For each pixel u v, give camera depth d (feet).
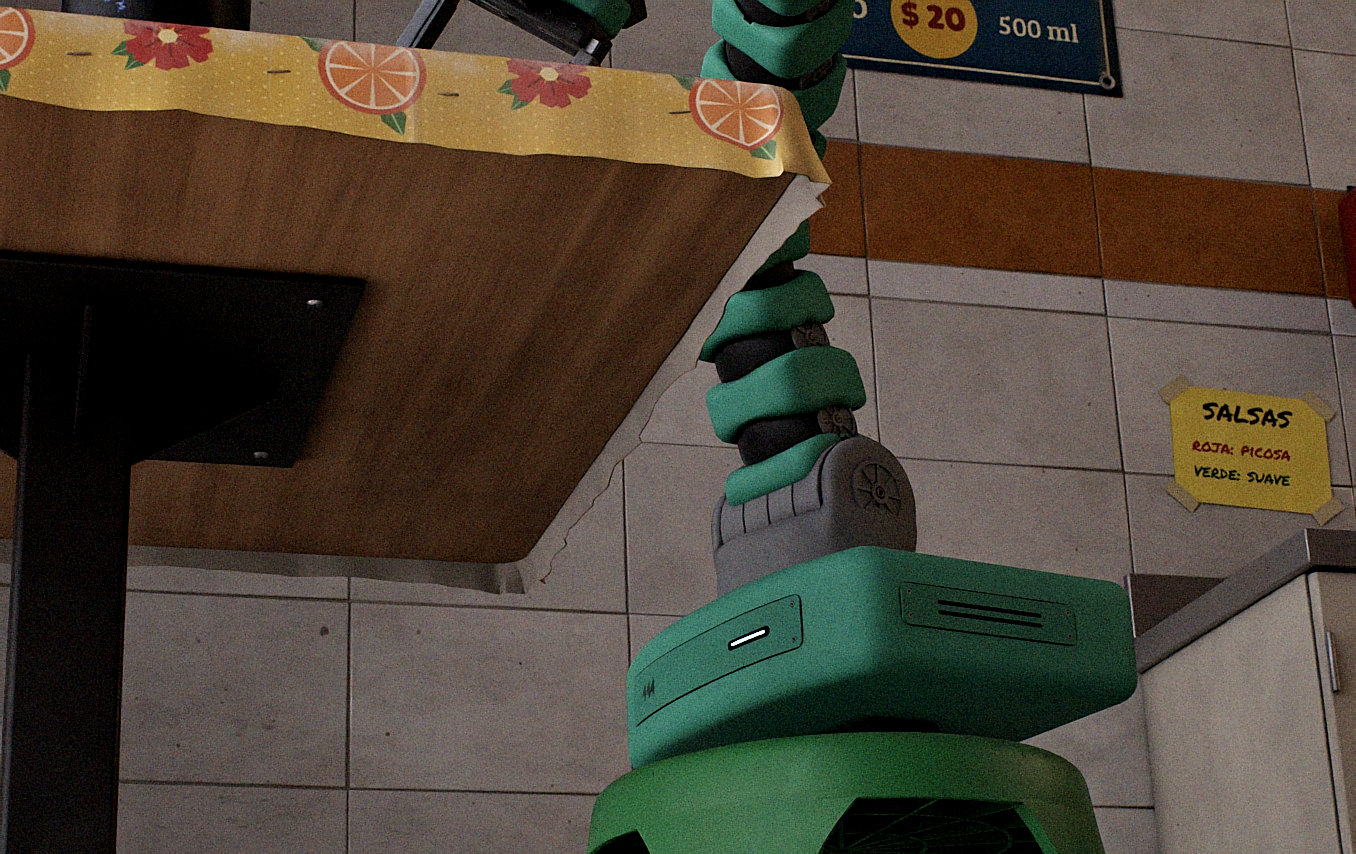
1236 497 10.130
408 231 4.574
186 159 4.280
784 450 6.897
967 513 9.784
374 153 4.287
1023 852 5.077
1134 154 10.596
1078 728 9.588
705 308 4.936
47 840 4.612
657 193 4.469
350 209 4.482
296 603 8.935
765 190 4.474
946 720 6.668
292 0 9.777
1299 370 10.436
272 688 8.805
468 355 5.119
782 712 6.525
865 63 10.378
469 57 4.221
